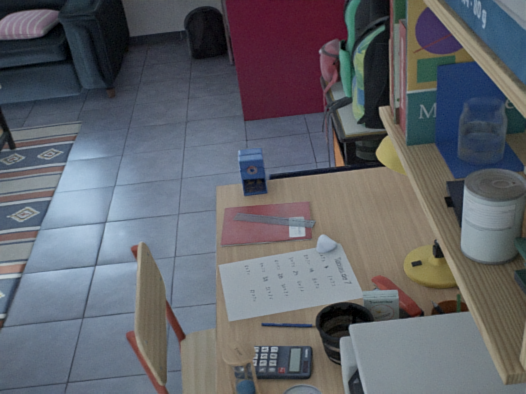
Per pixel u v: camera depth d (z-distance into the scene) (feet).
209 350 5.973
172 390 7.498
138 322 4.648
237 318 4.908
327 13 11.713
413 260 5.156
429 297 4.885
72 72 14.001
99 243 10.020
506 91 2.008
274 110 12.758
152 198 10.917
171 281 9.095
